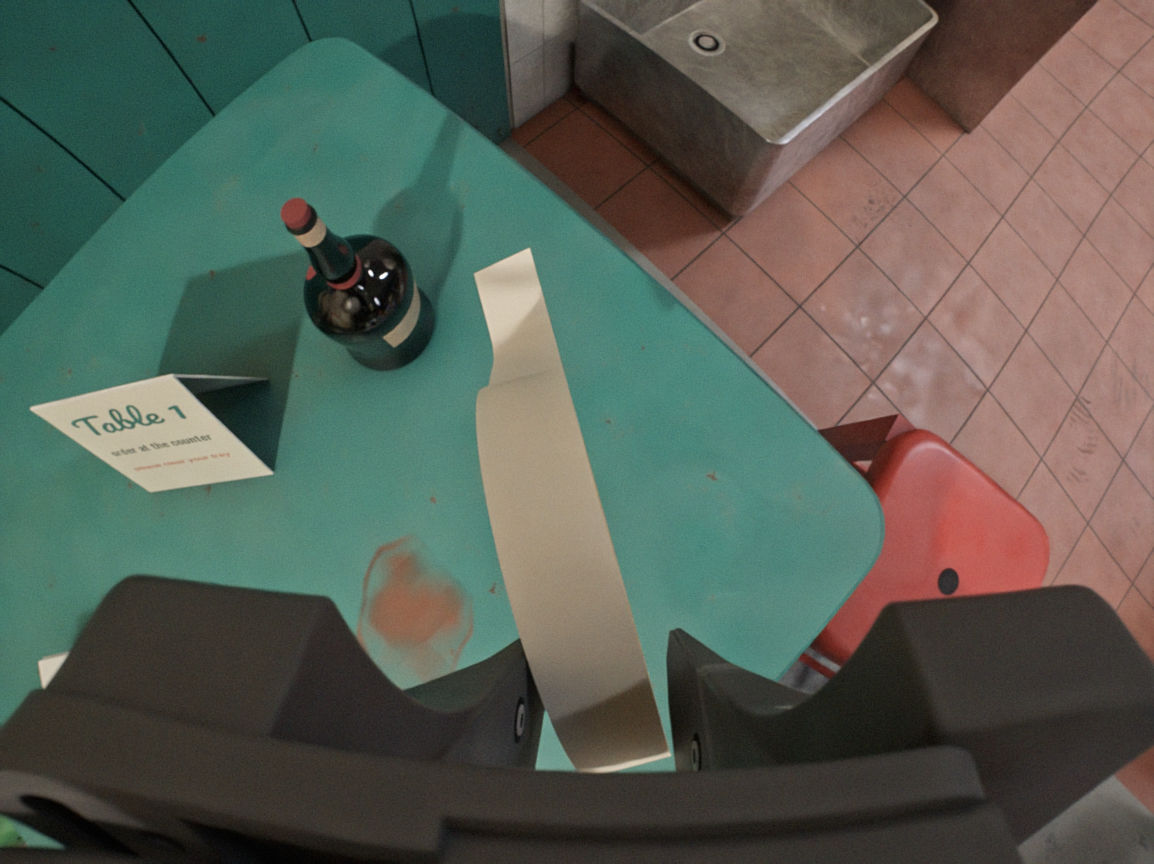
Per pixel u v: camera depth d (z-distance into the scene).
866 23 1.161
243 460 0.372
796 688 1.074
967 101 1.235
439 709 0.066
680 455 0.409
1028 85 1.355
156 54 0.524
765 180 1.046
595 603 0.113
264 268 0.422
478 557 0.394
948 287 1.223
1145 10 1.426
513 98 1.148
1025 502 1.147
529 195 0.437
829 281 1.211
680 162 1.162
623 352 0.419
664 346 0.421
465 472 0.402
